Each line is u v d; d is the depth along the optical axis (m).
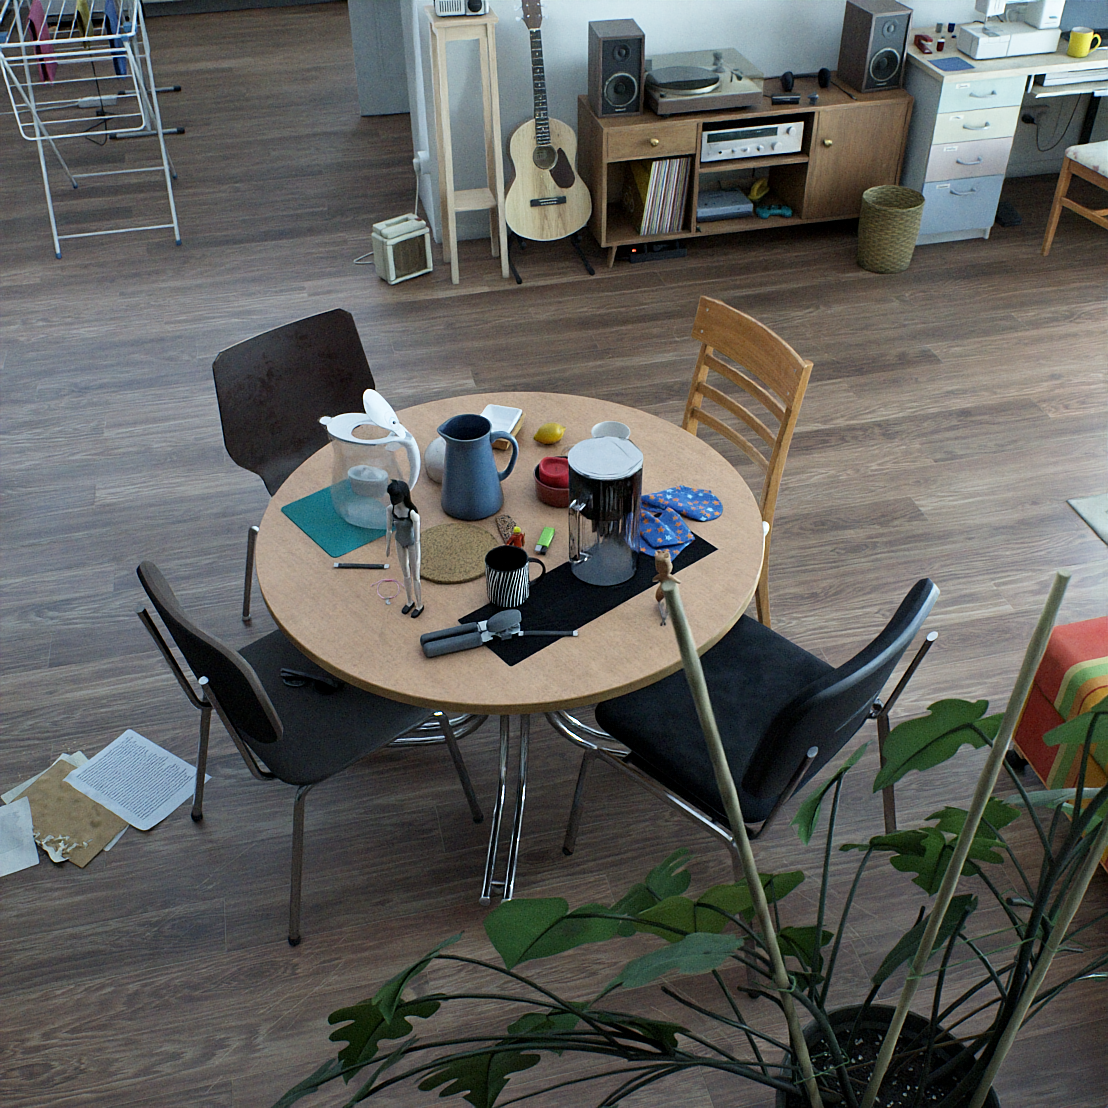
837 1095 1.699
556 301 4.888
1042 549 3.607
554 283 5.012
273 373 3.048
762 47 5.127
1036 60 4.835
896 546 3.629
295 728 2.483
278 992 2.518
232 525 3.765
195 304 4.920
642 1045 2.414
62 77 7.213
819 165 4.991
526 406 2.908
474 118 5.034
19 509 3.849
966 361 4.465
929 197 5.061
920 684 3.180
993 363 4.451
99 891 2.720
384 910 2.669
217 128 6.497
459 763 2.696
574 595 2.366
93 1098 2.349
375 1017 1.707
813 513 3.763
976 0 4.804
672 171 4.892
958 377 4.378
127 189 5.865
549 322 4.751
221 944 2.609
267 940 2.615
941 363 4.457
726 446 4.059
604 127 4.681
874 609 3.412
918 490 3.847
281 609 2.350
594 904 1.425
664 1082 2.354
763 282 4.987
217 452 4.082
